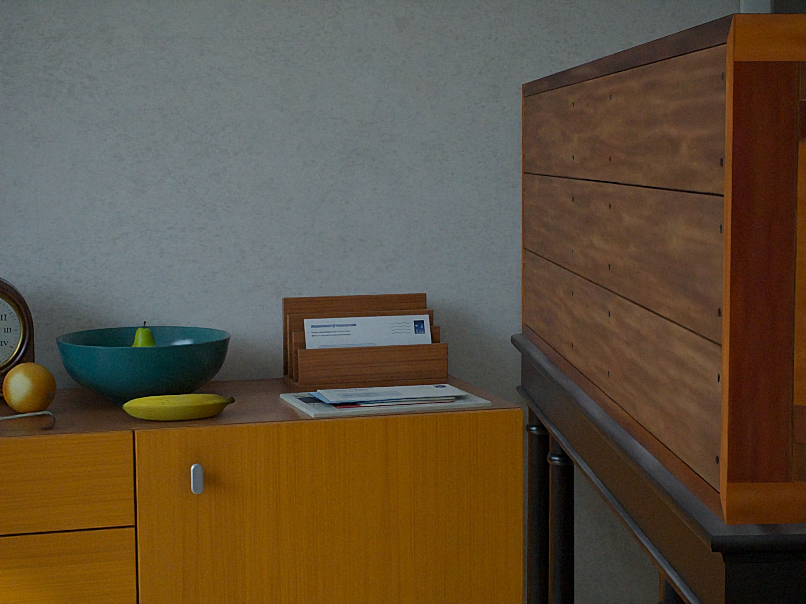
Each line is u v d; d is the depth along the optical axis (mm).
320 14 2661
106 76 2568
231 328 2668
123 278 2607
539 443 2116
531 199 2024
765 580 1052
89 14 2551
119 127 2582
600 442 1527
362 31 2685
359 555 2299
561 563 1920
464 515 2341
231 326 2668
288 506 2261
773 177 1024
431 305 2768
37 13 2527
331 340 2563
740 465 1043
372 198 2719
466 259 2779
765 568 1051
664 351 1234
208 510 2227
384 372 2559
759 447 1042
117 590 2200
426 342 2608
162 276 2626
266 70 2643
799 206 1027
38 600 2170
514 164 2788
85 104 2562
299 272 2693
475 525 2348
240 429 2229
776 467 1044
